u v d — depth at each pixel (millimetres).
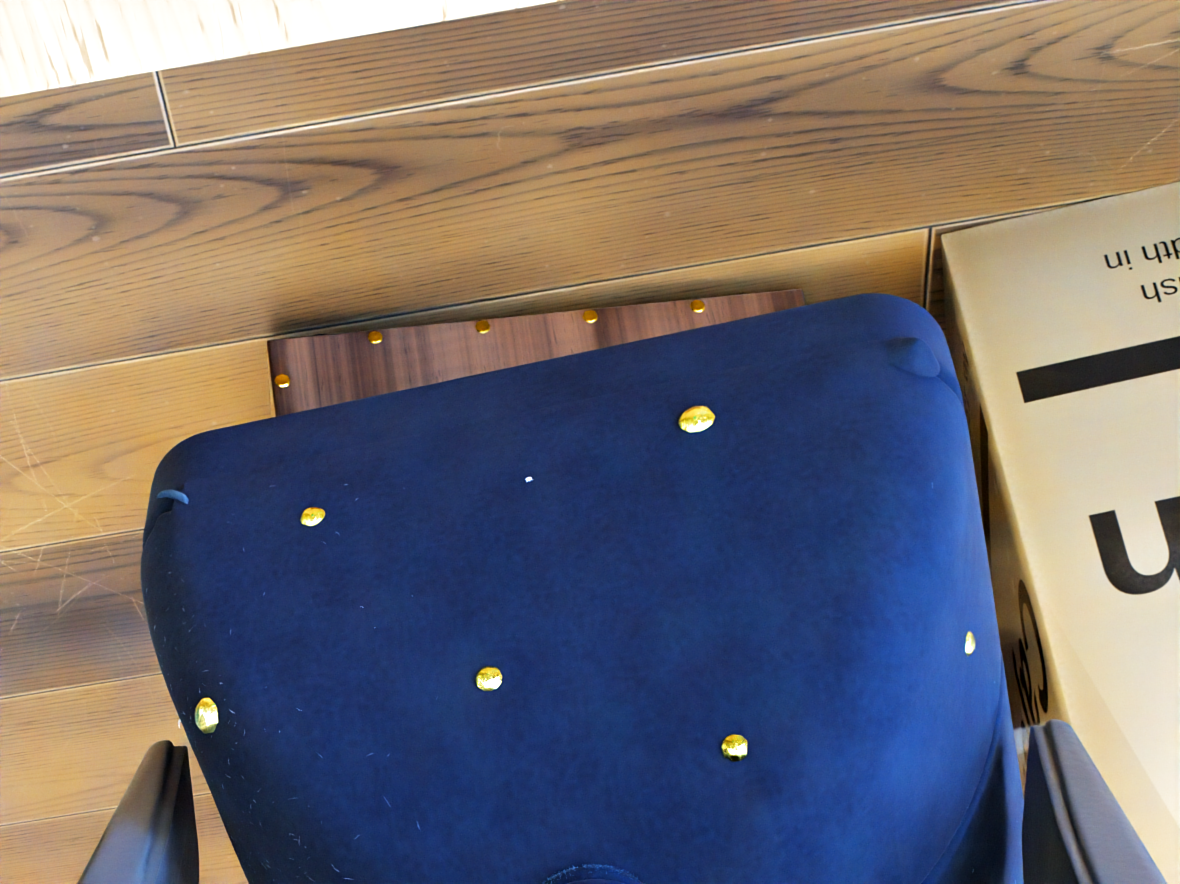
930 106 1554
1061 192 1623
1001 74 1539
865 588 210
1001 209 1631
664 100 1531
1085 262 1612
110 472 1758
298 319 1654
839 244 1643
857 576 211
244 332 1659
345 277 1627
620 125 1544
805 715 209
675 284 1659
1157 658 1490
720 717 211
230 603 224
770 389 221
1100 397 1569
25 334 1642
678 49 1500
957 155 1589
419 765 215
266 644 221
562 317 1645
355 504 226
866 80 1533
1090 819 219
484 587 218
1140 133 1588
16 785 2054
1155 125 1584
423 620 218
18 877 2166
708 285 1662
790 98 1539
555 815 213
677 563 215
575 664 214
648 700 212
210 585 225
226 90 1494
